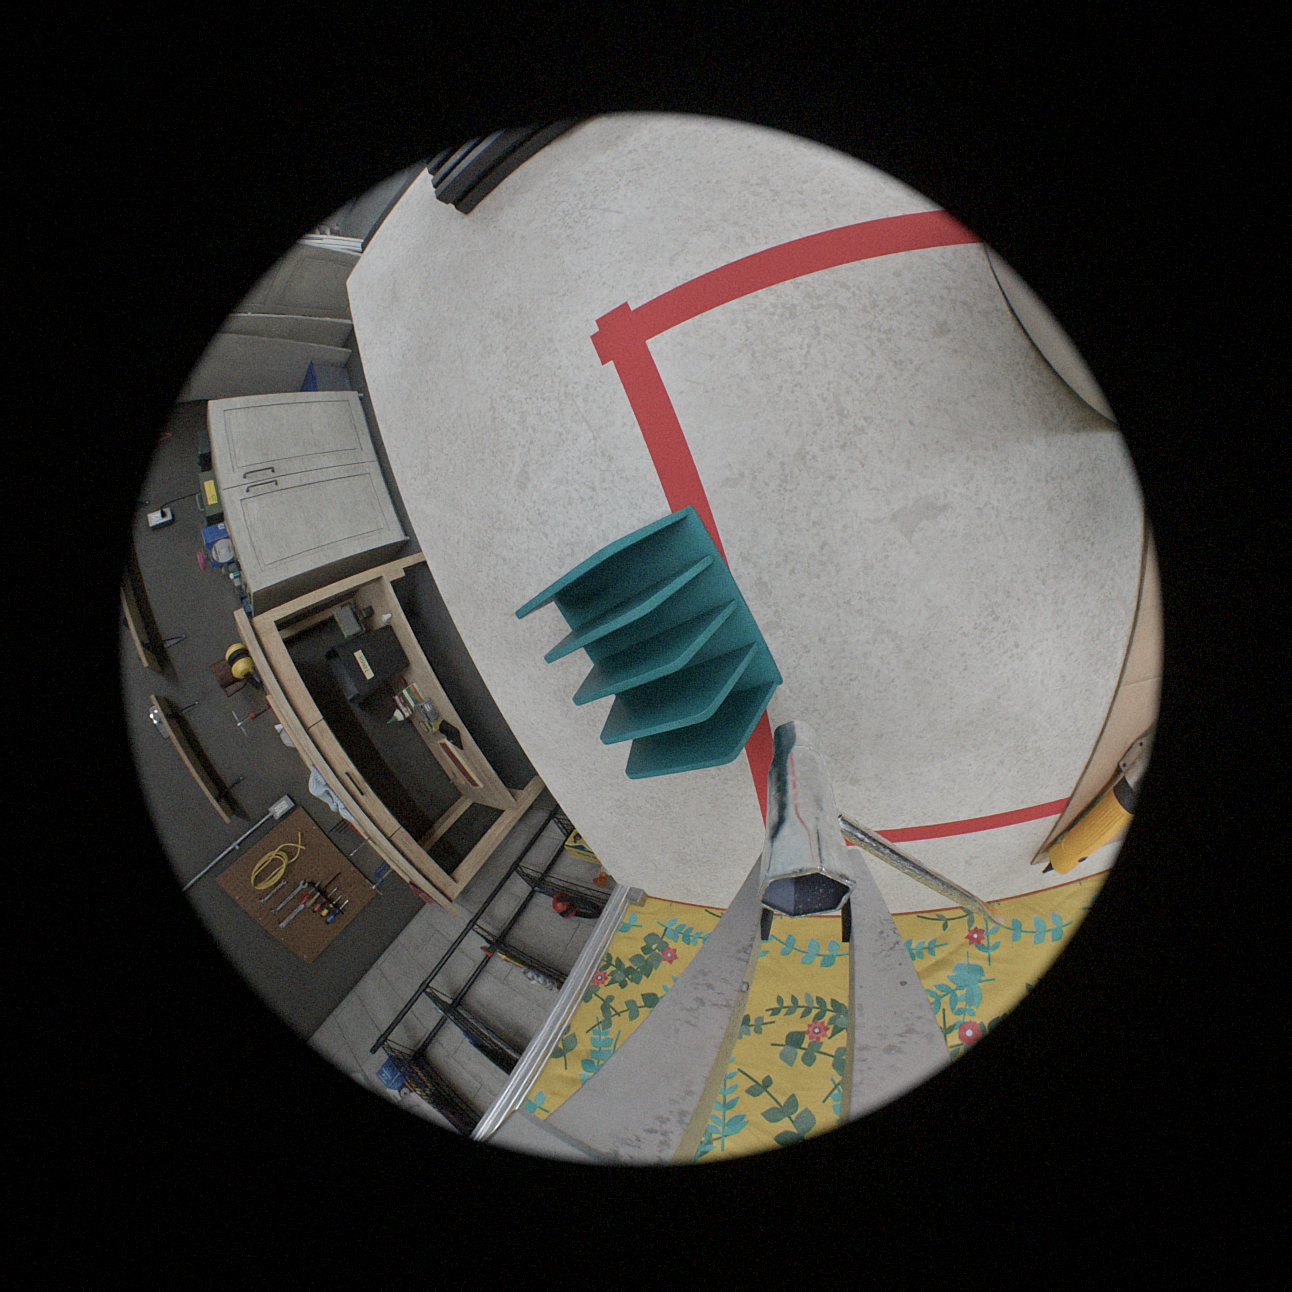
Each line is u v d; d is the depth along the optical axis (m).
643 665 0.209
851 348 0.138
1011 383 0.100
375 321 0.236
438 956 1.087
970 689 0.189
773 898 0.069
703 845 0.389
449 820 1.679
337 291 0.712
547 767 0.440
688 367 0.181
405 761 1.625
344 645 1.112
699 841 0.388
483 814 1.986
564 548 0.278
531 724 0.408
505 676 0.387
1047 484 0.113
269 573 0.821
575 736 0.382
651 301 0.165
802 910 0.066
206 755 0.710
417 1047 0.627
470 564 0.331
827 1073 0.172
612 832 0.457
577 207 0.136
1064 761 0.161
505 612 0.340
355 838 1.243
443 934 1.216
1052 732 0.162
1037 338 0.072
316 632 1.304
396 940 1.184
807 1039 0.223
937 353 0.116
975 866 0.242
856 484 0.175
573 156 0.108
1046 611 0.141
